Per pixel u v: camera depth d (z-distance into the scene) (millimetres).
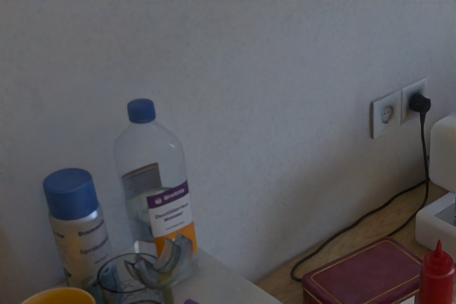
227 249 1449
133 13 1112
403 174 1775
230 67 1281
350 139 1585
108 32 1095
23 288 1160
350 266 1457
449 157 1459
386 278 1434
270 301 1167
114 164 1191
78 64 1081
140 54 1147
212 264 1229
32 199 1112
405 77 1636
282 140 1441
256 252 1512
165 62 1185
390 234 1646
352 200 1672
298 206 1549
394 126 1661
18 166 1076
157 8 1137
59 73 1065
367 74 1542
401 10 1540
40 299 1061
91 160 1158
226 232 1429
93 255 1076
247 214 1451
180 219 1135
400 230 1668
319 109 1481
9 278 1136
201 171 1326
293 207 1539
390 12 1518
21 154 1072
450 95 1786
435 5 1613
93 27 1075
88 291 1103
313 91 1449
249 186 1425
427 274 1312
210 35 1226
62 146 1114
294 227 1566
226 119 1320
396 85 1624
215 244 1421
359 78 1529
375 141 1649
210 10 1207
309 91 1441
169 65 1192
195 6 1184
